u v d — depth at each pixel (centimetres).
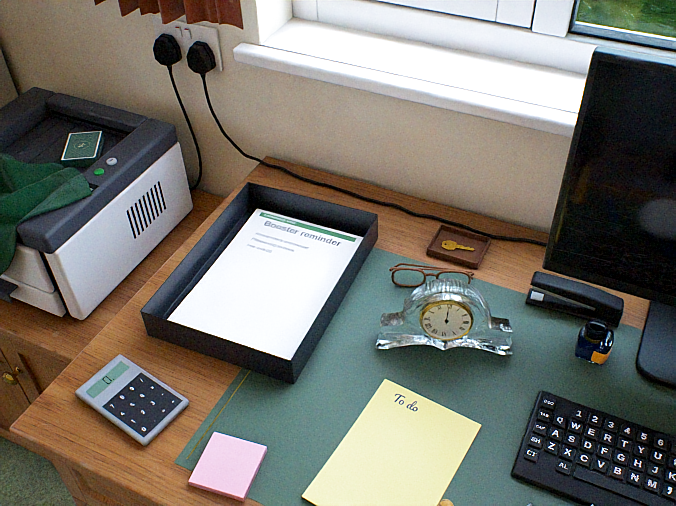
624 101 84.9
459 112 116.2
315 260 120.1
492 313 111.4
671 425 96.0
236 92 140.1
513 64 121.8
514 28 119.6
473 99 114.2
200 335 104.0
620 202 92.6
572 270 102.1
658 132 85.2
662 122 84.3
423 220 127.9
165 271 120.4
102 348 108.7
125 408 99.0
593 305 107.8
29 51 160.5
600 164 90.8
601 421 94.5
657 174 88.2
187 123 148.4
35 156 140.2
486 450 94.1
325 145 138.4
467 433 95.7
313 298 113.9
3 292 129.7
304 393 101.5
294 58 125.7
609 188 92.2
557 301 112.0
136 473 93.2
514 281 116.3
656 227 92.4
